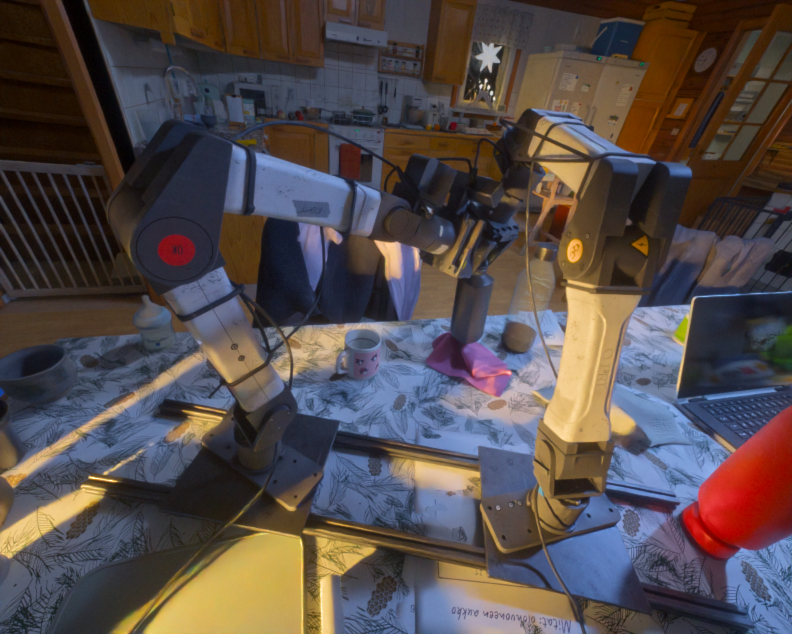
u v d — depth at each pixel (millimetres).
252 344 398
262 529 455
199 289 319
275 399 451
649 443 639
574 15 4202
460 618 419
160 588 416
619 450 651
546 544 474
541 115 488
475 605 431
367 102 4075
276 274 1173
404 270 1415
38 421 587
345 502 521
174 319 2078
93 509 482
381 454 593
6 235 1884
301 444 566
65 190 2504
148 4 1487
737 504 458
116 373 689
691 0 4368
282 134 3521
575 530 483
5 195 2340
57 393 607
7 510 447
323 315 1311
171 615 398
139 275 2164
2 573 399
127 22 1498
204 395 664
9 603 400
